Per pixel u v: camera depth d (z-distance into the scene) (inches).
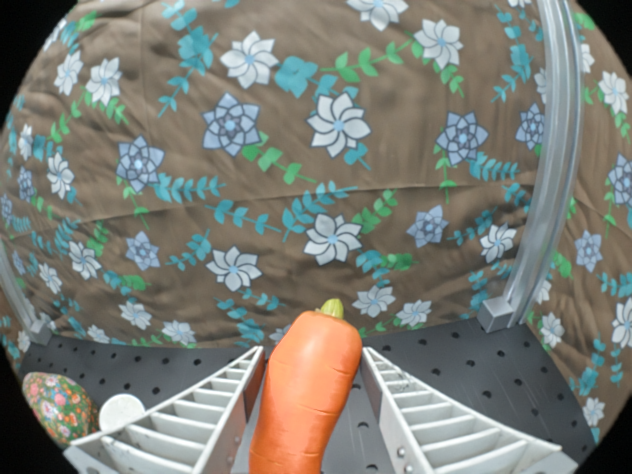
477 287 13.94
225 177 9.82
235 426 3.04
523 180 11.08
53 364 10.69
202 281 11.91
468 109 9.38
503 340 13.23
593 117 7.48
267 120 9.03
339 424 10.27
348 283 12.73
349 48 8.08
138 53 7.05
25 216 8.85
